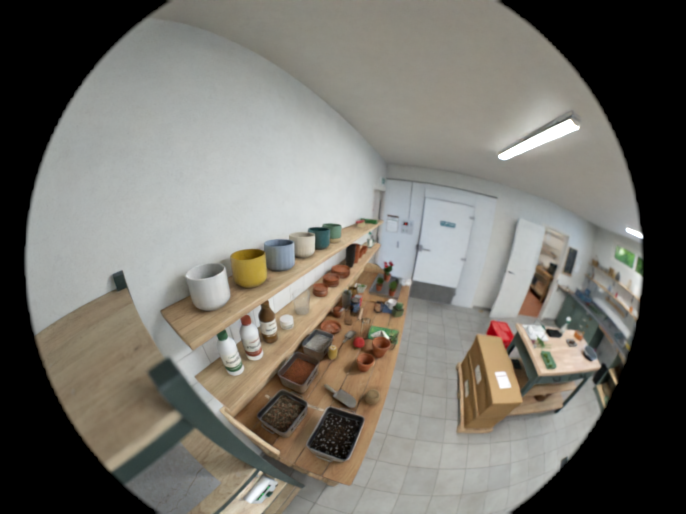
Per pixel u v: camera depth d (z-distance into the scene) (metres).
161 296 0.410
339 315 1.640
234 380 0.552
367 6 0.177
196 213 0.491
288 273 0.729
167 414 0.095
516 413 0.897
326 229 1.085
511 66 0.196
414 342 2.510
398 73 0.564
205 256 0.555
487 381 1.118
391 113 1.064
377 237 3.865
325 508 0.528
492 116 0.645
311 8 0.195
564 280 2.034
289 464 0.839
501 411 0.851
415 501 0.499
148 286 0.367
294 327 0.894
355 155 1.657
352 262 1.650
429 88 0.627
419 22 0.203
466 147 1.365
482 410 0.960
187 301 0.474
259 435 0.622
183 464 0.153
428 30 0.229
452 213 2.945
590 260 1.456
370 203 2.489
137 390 0.099
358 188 1.909
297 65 0.551
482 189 2.615
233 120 0.497
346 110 1.106
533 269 2.404
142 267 0.345
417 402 1.562
